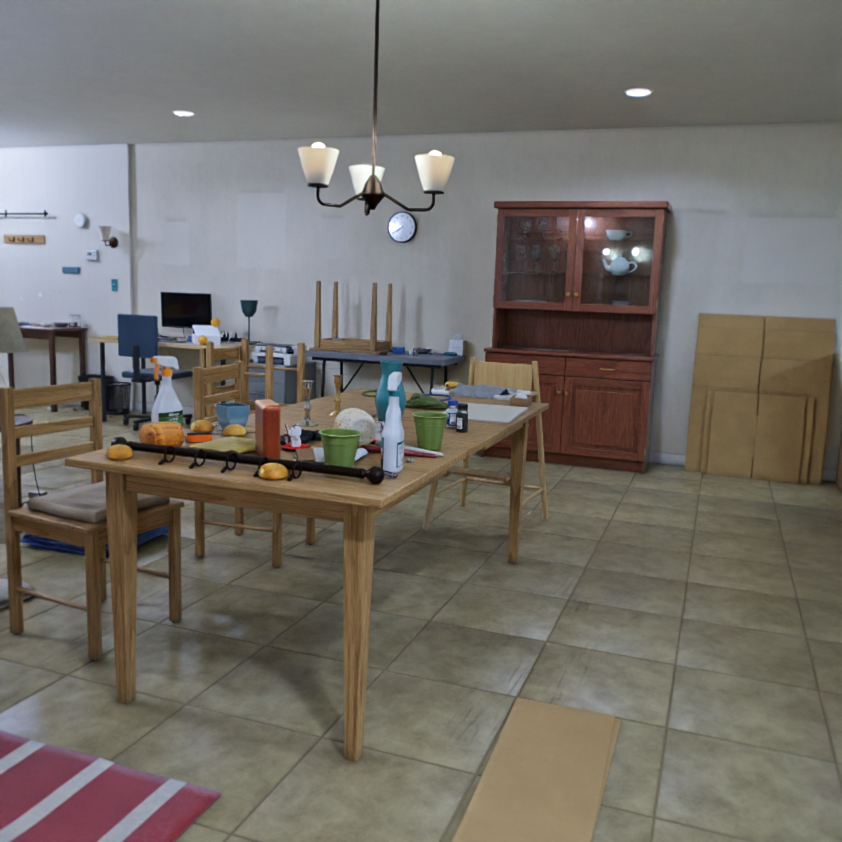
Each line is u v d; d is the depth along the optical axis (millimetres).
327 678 2649
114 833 1856
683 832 1945
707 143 5889
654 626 3165
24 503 4564
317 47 4315
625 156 6094
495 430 3003
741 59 4255
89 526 2645
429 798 2041
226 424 2755
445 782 2110
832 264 5717
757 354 5915
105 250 7795
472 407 3531
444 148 6562
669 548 4165
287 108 5826
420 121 6110
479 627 3097
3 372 8500
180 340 6959
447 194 6605
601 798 2060
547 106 5476
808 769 2227
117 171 7626
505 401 3815
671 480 5734
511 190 6422
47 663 2682
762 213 5826
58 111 6212
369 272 6931
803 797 2100
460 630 3063
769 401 5842
